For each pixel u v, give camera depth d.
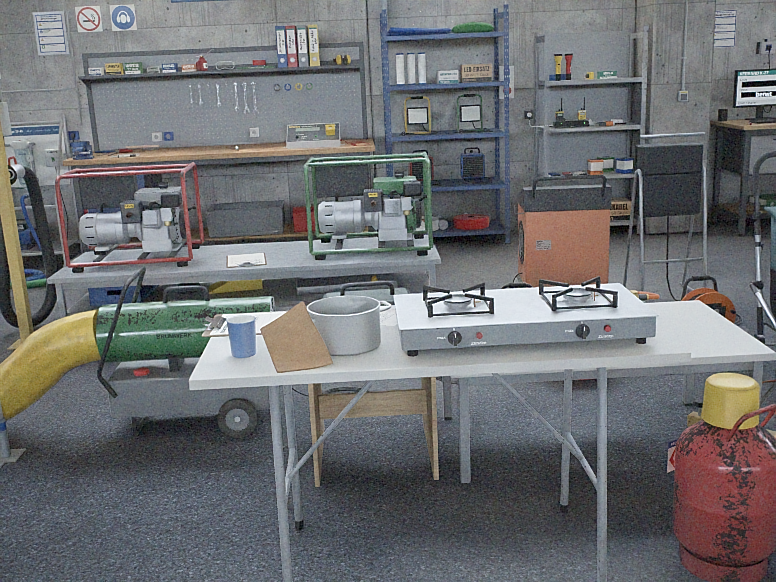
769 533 2.436
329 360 2.247
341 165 4.924
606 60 7.307
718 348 3.089
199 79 7.177
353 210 5.062
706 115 7.035
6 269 5.060
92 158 6.647
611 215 7.323
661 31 6.847
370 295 3.114
